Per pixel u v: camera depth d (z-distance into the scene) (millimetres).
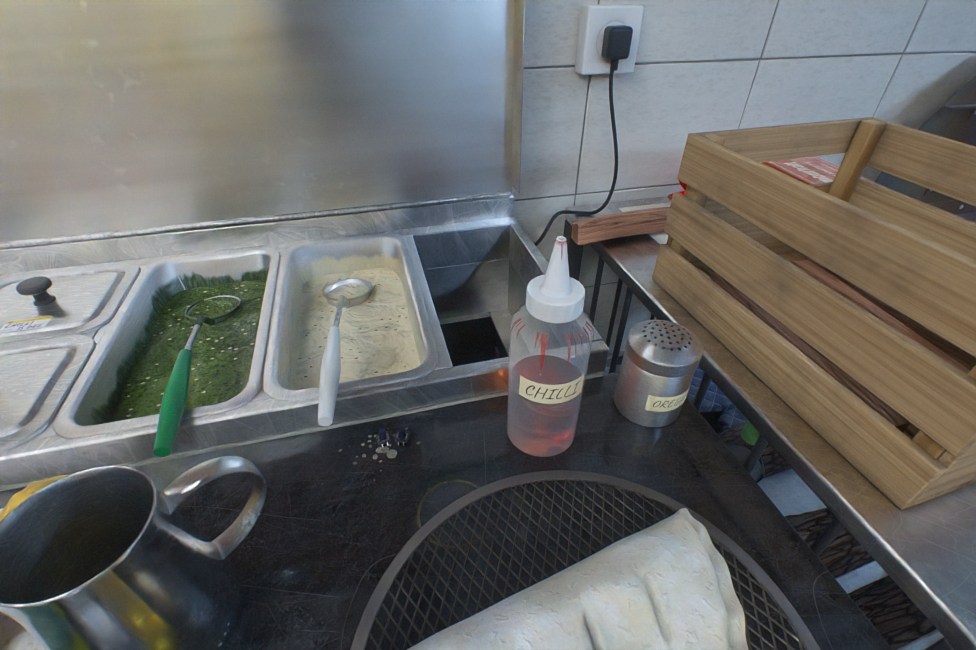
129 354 539
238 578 347
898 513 370
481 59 640
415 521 393
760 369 485
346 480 423
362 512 399
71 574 304
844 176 607
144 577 257
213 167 625
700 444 459
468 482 423
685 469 436
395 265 727
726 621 305
